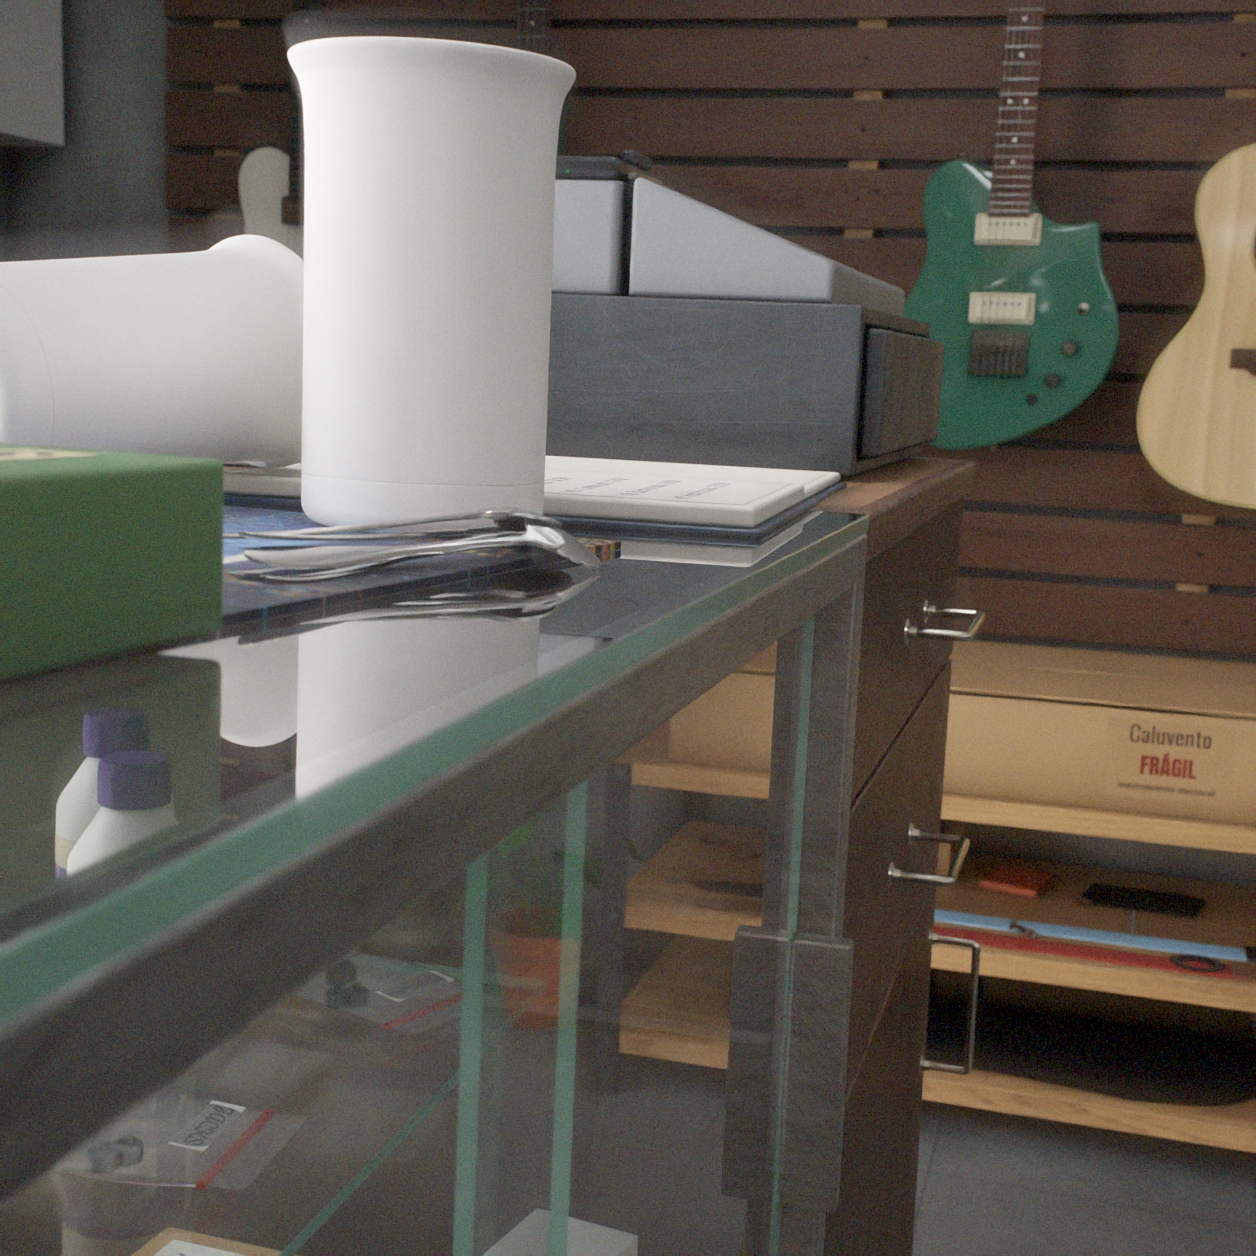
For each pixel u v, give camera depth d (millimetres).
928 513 1013
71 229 3125
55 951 192
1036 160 2656
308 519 612
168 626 349
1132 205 2628
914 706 1086
